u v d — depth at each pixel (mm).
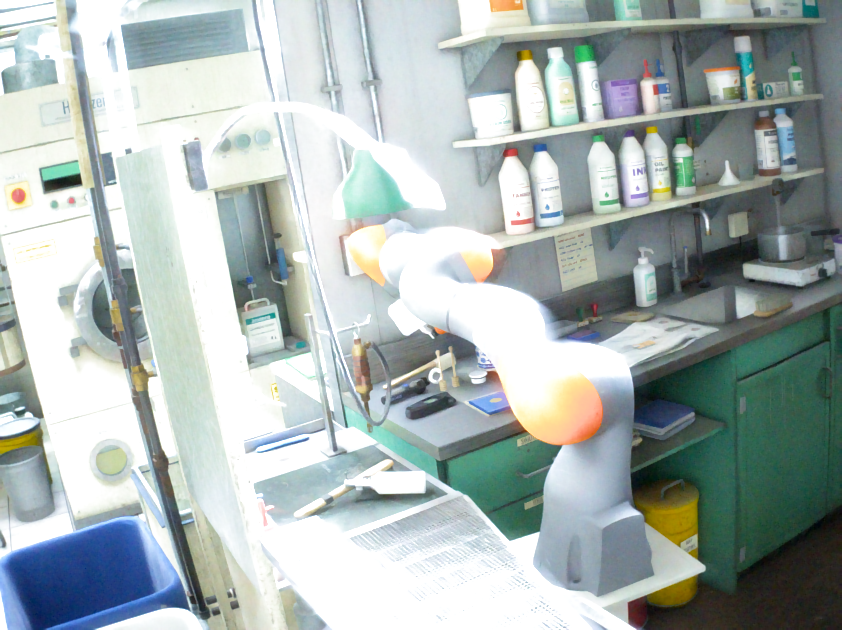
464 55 2356
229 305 3943
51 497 3971
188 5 5718
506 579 1230
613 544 1449
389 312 2222
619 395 1467
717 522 2483
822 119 3174
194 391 1332
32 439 4207
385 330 2377
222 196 4254
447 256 1727
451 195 2417
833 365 2527
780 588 2455
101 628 1378
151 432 1774
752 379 2325
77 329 3619
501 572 1301
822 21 2751
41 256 3500
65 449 3655
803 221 3203
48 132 3438
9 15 4837
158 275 1388
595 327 2565
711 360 2368
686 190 2689
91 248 3602
